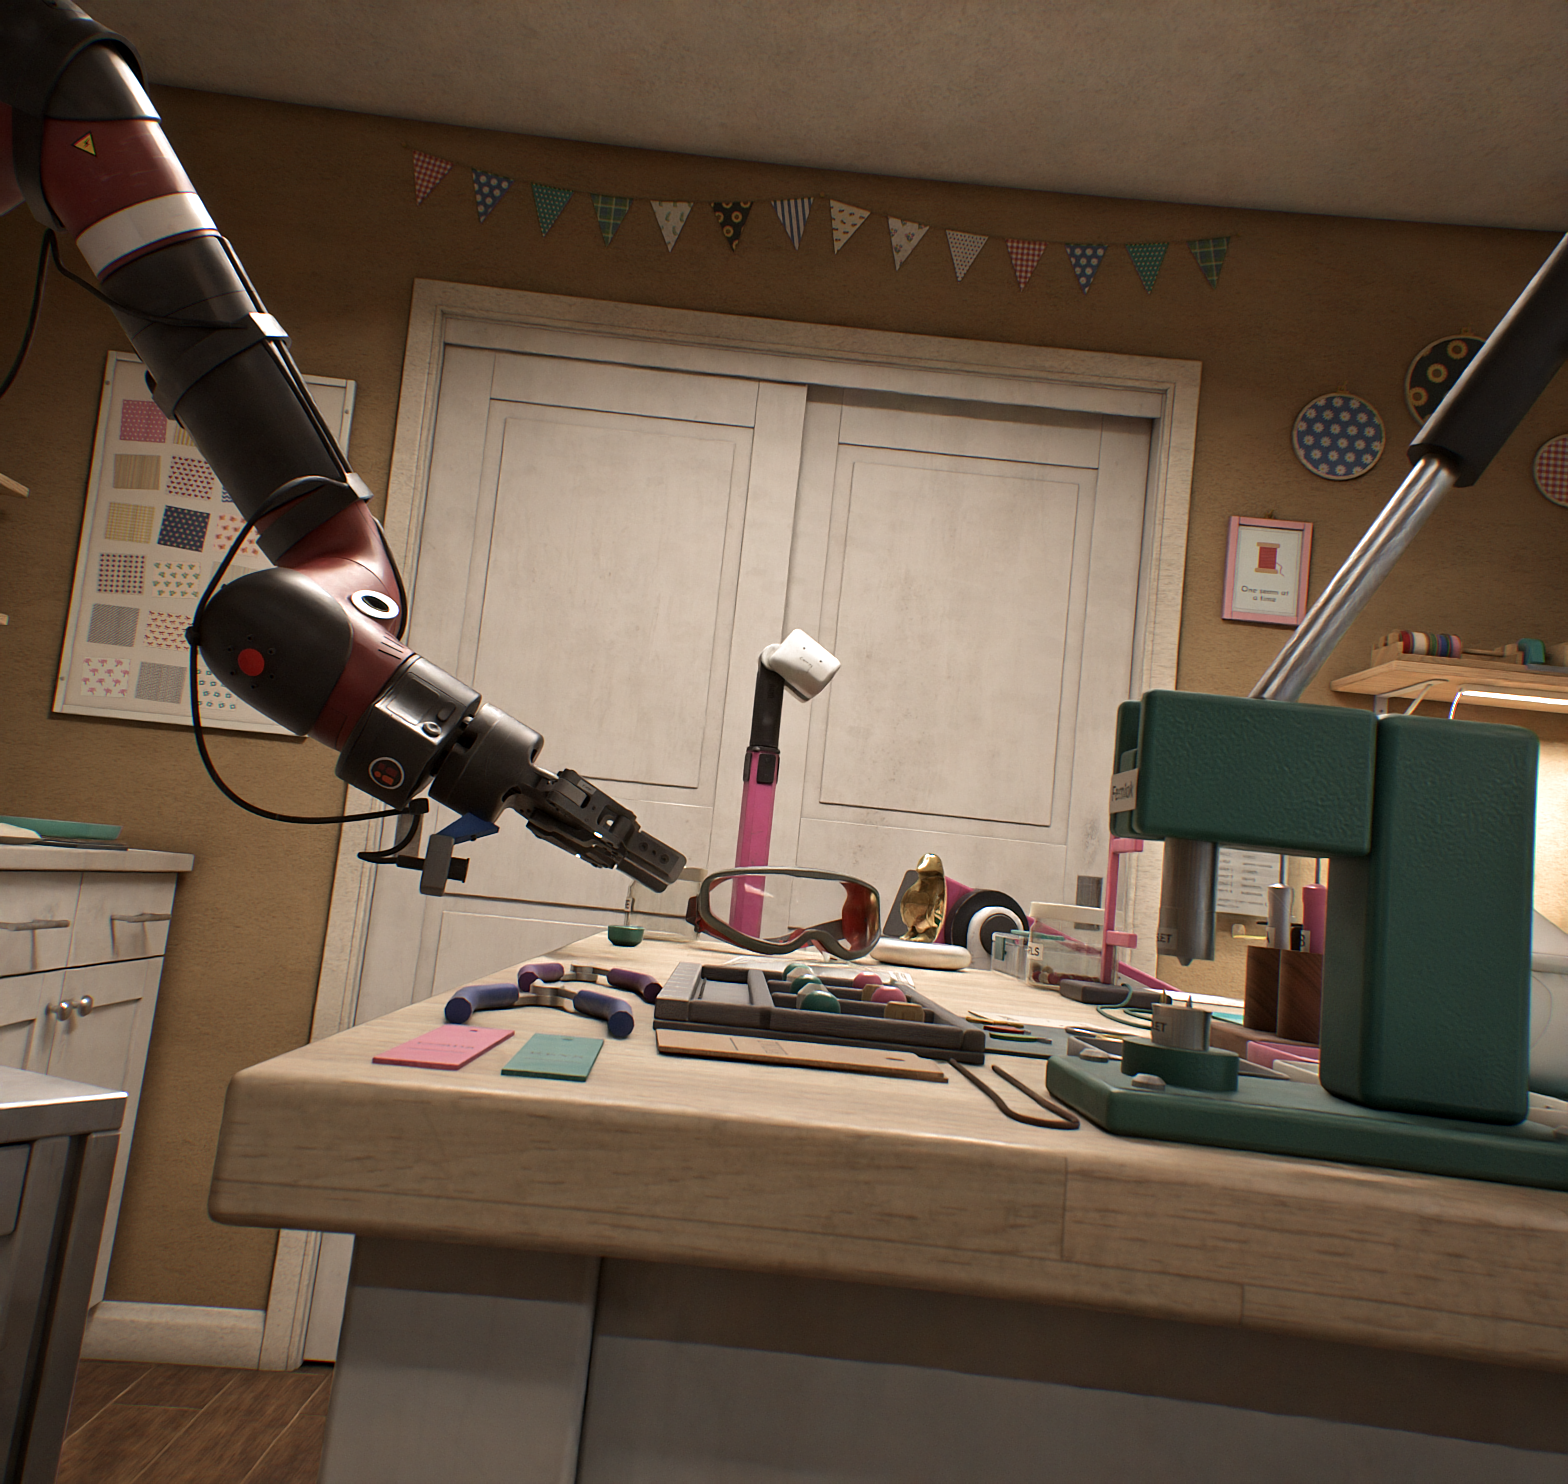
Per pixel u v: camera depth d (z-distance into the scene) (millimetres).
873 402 3079
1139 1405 396
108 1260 2764
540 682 2953
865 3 2510
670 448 3014
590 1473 391
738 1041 495
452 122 3049
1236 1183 360
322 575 1016
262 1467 2354
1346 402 3028
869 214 3058
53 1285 660
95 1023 2590
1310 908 692
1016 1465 394
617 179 3054
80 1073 2557
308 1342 2802
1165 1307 356
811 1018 533
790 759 2990
